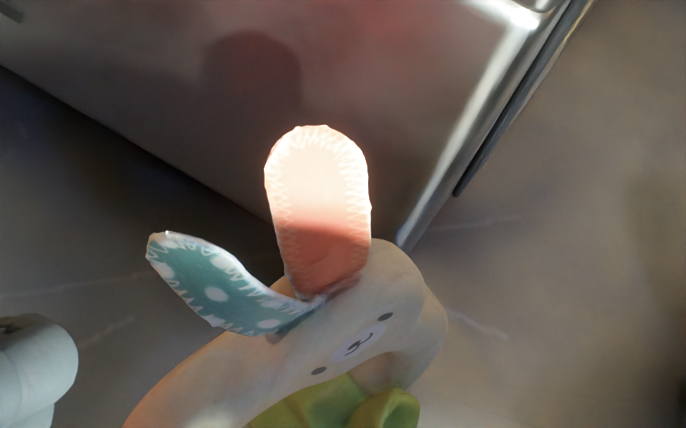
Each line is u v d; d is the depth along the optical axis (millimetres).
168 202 382
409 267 289
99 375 355
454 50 291
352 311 280
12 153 379
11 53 361
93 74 352
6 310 358
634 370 389
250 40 317
